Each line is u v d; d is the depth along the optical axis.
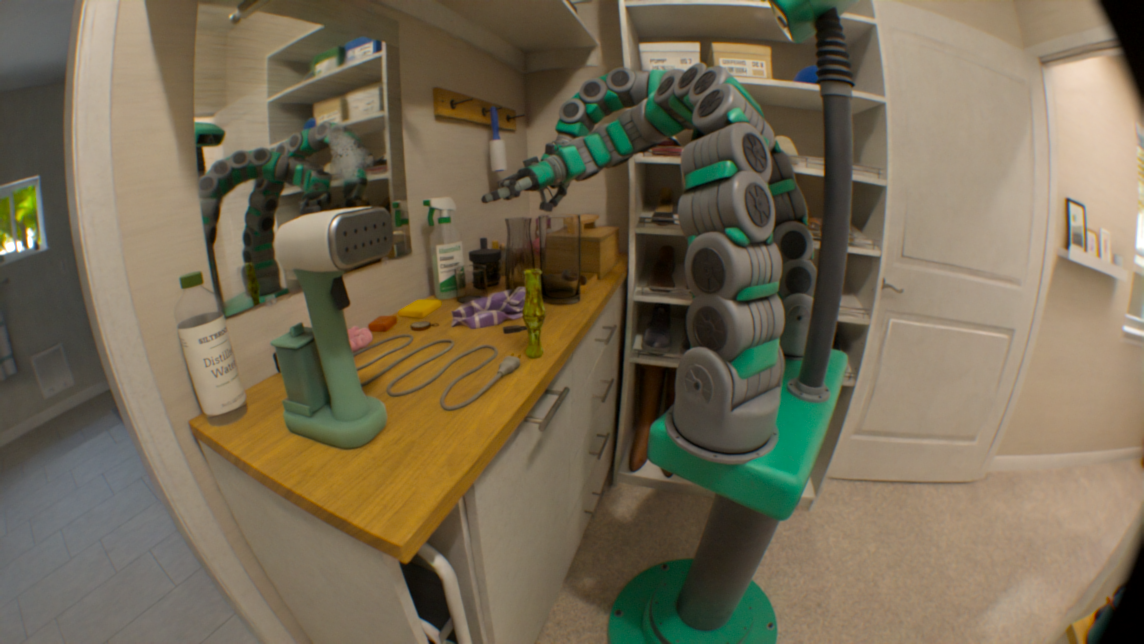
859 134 1.030
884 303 1.136
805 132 1.193
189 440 0.538
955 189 0.854
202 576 1.094
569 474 0.982
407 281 1.069
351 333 0.820
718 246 0.468
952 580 0.672
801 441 0.497
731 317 0.465
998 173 0.709
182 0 0.386
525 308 0.690
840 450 1.361
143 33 0.351
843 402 1.179
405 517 0.371
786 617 0.882
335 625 0.569
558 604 1.116
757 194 0.449
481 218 1.398
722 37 1.205
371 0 0.754
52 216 1.869
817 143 1.184
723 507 0.738
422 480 0.425
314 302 0.446
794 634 0.813
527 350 0.719
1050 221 0.586
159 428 0.475
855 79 0.967
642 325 1.632
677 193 1.501
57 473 1.395
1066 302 0.621
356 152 0.831
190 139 0.487
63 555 0.910
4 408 1.501
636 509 1.498
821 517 1.233
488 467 0.536
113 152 0.372
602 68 1.452
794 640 0.793
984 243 0.830
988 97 0.630
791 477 0.435
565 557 1.100
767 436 0.496
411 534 0.350
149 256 0.460
